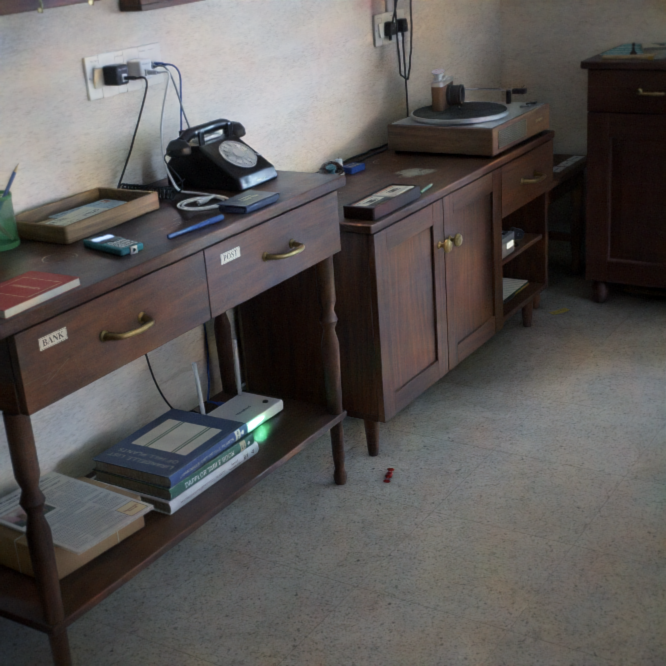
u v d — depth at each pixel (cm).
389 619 219.5
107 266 193.9
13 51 216.7
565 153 402.7
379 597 226.7
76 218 220.6
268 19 284.0
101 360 189.7
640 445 279.8
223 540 251.5
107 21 236.8
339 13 311.0
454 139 312.4
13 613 197.3
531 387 316.9
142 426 264.0
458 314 302.4
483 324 316.0
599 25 380.7
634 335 347.7
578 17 383.6
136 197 230.9
